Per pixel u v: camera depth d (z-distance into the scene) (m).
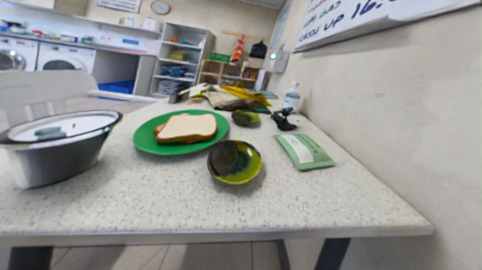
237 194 0.166
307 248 0.356
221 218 0.138
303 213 0.156
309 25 0.735
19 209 0.120
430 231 0.166
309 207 0.164
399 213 0.175
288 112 0.392
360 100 0.325
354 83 0.355
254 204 0.157
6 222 0.111
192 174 0.184
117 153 0.200
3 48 1.371
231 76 1.964
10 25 1.597
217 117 0.360
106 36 1.951
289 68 0.898
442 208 0.171
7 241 0.106
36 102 0.490
